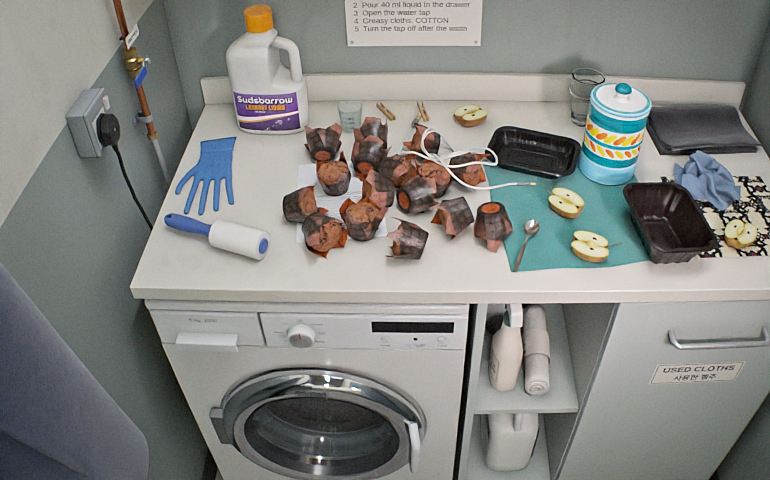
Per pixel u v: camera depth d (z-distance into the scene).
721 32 1.443
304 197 1.254
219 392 1.424
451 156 1.334
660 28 1.450
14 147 0.894
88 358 1.127
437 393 1.390
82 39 1.086
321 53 1.540
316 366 1.354
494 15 1.458
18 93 0.897
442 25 1.477
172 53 1.533
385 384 1.388
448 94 1.586
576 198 1.279
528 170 1.363
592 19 1.449
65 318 1.049
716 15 1.415
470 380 1.371
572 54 1.513
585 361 1.407
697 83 1.523
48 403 0.807
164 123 1.500
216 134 1.528
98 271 1.175
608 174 1.331
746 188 1.337
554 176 1.350
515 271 1.183
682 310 1.183
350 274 1.196
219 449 1.602
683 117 1.484
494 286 1.165
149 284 1.191
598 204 1.311
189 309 1.233
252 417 1.441
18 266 0.909
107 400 0.987
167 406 1.510
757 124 1.504
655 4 1.411
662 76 1.536
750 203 1.302
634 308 1.182
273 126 1.496
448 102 1.592
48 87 0.982
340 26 1.492
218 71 1.579
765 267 1.170
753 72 1.507
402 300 1.179
